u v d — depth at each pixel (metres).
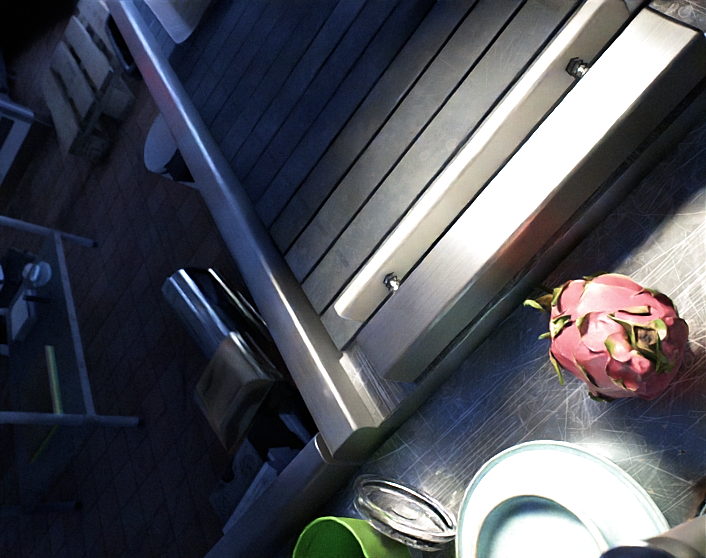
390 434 0.502
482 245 0.403
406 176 0.530
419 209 0.458
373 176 0.560
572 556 0.312
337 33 0.657
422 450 0.470
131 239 2.956
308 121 0.655
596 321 0.316
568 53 0.406
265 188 0.683
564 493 0.326
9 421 2.043
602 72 0.372
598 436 0.381
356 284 0.485
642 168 0.399
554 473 0.338
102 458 2.611
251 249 0.622
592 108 0.371
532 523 0.331
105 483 2.537
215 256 2.373
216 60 0.846
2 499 3.284
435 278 0.423
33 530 2.918
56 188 3.964
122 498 2.411
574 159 0.371
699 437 0.343
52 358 2.604
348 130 0.603
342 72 0.634
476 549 0.340
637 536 0.303
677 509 0.341
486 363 0.450
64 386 2.471
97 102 3.274
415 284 0.435
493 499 0.341
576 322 0.318
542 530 0.326
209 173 0.724
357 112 0.600
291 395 1.398
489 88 0.489
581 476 0.330
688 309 0.363
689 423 0.348
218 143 0.784
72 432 2.311
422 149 0.525
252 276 0.609
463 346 0.454
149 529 2.222
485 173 0.452
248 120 0.744
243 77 0.780
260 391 1.338
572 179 0.374
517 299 0.443
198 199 2.585
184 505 2.107
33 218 4.150
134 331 2.693
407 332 0.429
